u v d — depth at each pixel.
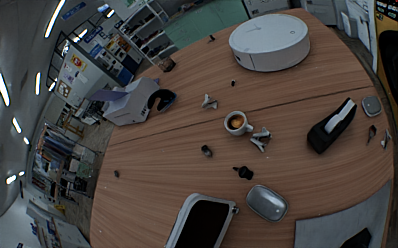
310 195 0.260
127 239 0.456
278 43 0.404
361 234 0.085
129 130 0.832
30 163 3.043
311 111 0.345
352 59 0.300
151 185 0.528
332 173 0.249
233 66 0.607
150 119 0.752
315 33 0.445
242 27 0.569
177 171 0.496
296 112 0.370
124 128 0.888
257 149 0.387
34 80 1.558
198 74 0.717
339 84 0.316
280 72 0.461
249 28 0.536
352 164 0.222
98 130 3.726
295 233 0.231
